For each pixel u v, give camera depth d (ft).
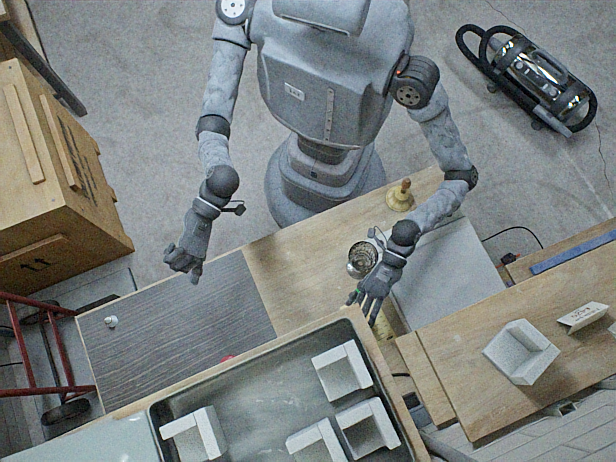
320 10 3.585
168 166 8.420
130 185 8.337
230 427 2.683
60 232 6.357
